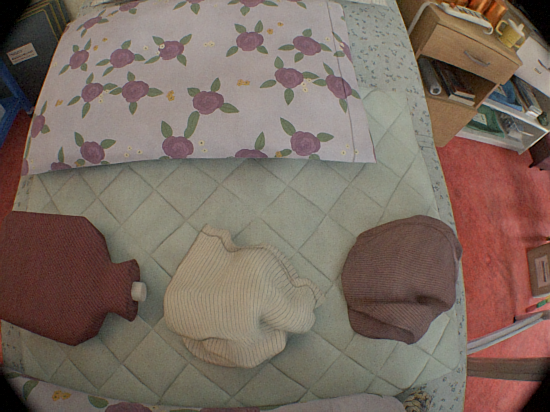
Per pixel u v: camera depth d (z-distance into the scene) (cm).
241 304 31.9
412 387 34.3
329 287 39.3
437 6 61.9
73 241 32.2
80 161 36.5
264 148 39.5
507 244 116.4
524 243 118.5
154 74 39.2
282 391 33.1
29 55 79.8
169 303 33.2
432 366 35.7
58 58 36.5
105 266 32.6
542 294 97.7
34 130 34.3
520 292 107.2
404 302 33.6
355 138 41.4
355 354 36.0
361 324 37.0
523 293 107.2
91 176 40.9
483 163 133.5
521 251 116.3
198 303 32.2
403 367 35.6
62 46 37.1
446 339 37.6
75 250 31.9
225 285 33.9
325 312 37.9
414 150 49.9
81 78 36.3
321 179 45.2
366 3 50.6
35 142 34.2
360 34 53.7
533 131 126.7
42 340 29.9
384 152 48.8
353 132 41.2
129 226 38.9
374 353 36.3
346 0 54.9
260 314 31.1
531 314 88.3
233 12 40.7
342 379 34.4
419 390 33.5
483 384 88.1
